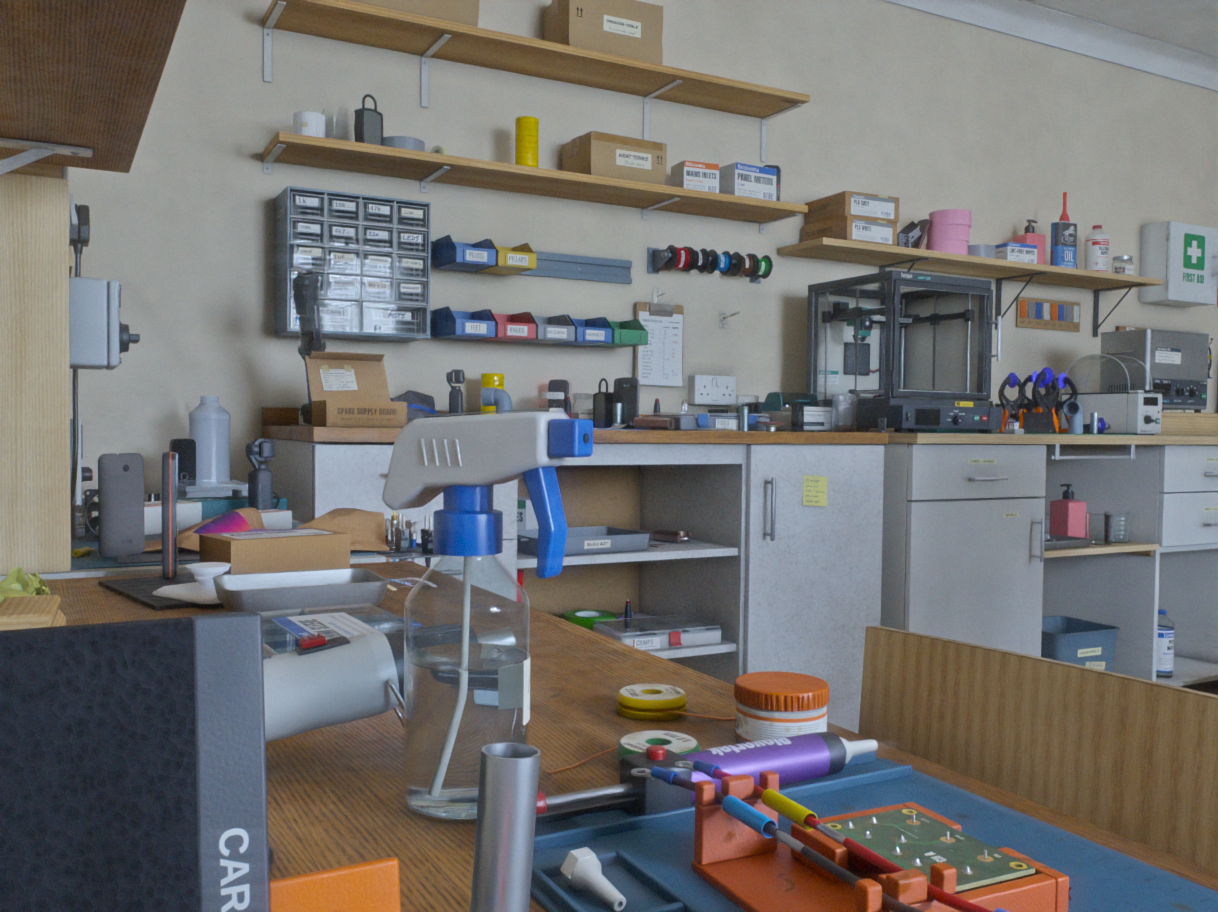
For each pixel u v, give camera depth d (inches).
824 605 106.11
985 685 22.14
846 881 12.50
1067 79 152.22
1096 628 131.10
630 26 108.93
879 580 109.51
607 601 117.69
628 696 23.79
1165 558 149.43
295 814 17.65
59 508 45.04
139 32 28.59
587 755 21.01
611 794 17.10
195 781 7.35
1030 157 149.12
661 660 29.64
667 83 114.04
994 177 145.84
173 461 42.18
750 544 101.45
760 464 101.67
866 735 24.46
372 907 7.99
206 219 97.26
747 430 105.76
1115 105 157.45
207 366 97.76
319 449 81.49
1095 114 155.38
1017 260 138.22
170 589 38.34
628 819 16.78
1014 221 148.03
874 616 109.36
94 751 7.07
